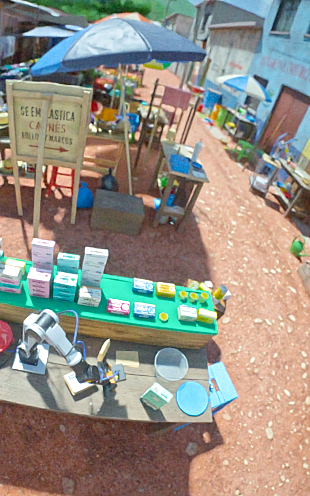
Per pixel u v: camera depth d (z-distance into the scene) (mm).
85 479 1372
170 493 1348
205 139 6268
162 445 1581
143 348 1285
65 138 2170
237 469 1474
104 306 1194
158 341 1273
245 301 2629
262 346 2260
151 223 3267
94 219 2950
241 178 4920
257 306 2604
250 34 6270
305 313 2638
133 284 1267
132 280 1322
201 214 3633
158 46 1675
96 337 1290
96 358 1213
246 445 1602
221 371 1567
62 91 1820
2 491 1229
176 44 1783
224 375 1549
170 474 1442
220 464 1500
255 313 2534
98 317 1150
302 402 1870
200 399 1122
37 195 2325
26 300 1148
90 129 3317
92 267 1142
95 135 3184
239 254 3161
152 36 1739
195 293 1295
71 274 1126
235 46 7388
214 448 1583
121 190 3692
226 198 4143
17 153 2331
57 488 1306
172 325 1177
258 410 1809
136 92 9113
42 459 1421
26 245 2682
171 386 1163
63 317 1177
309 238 3859
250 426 1712
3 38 5291
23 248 2649
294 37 4220
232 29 7543
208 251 3089
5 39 5331
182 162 2622
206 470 1467
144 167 4341
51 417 1625
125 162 4360
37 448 1466
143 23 1911
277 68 5074
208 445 1596
